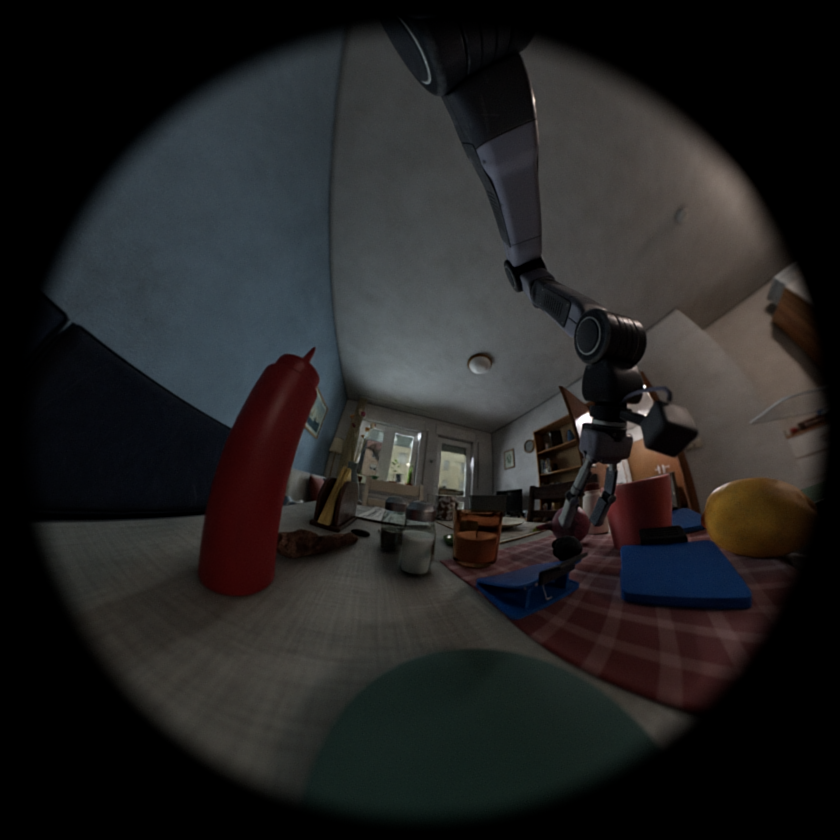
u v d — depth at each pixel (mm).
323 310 1174
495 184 56
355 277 1042
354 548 166
